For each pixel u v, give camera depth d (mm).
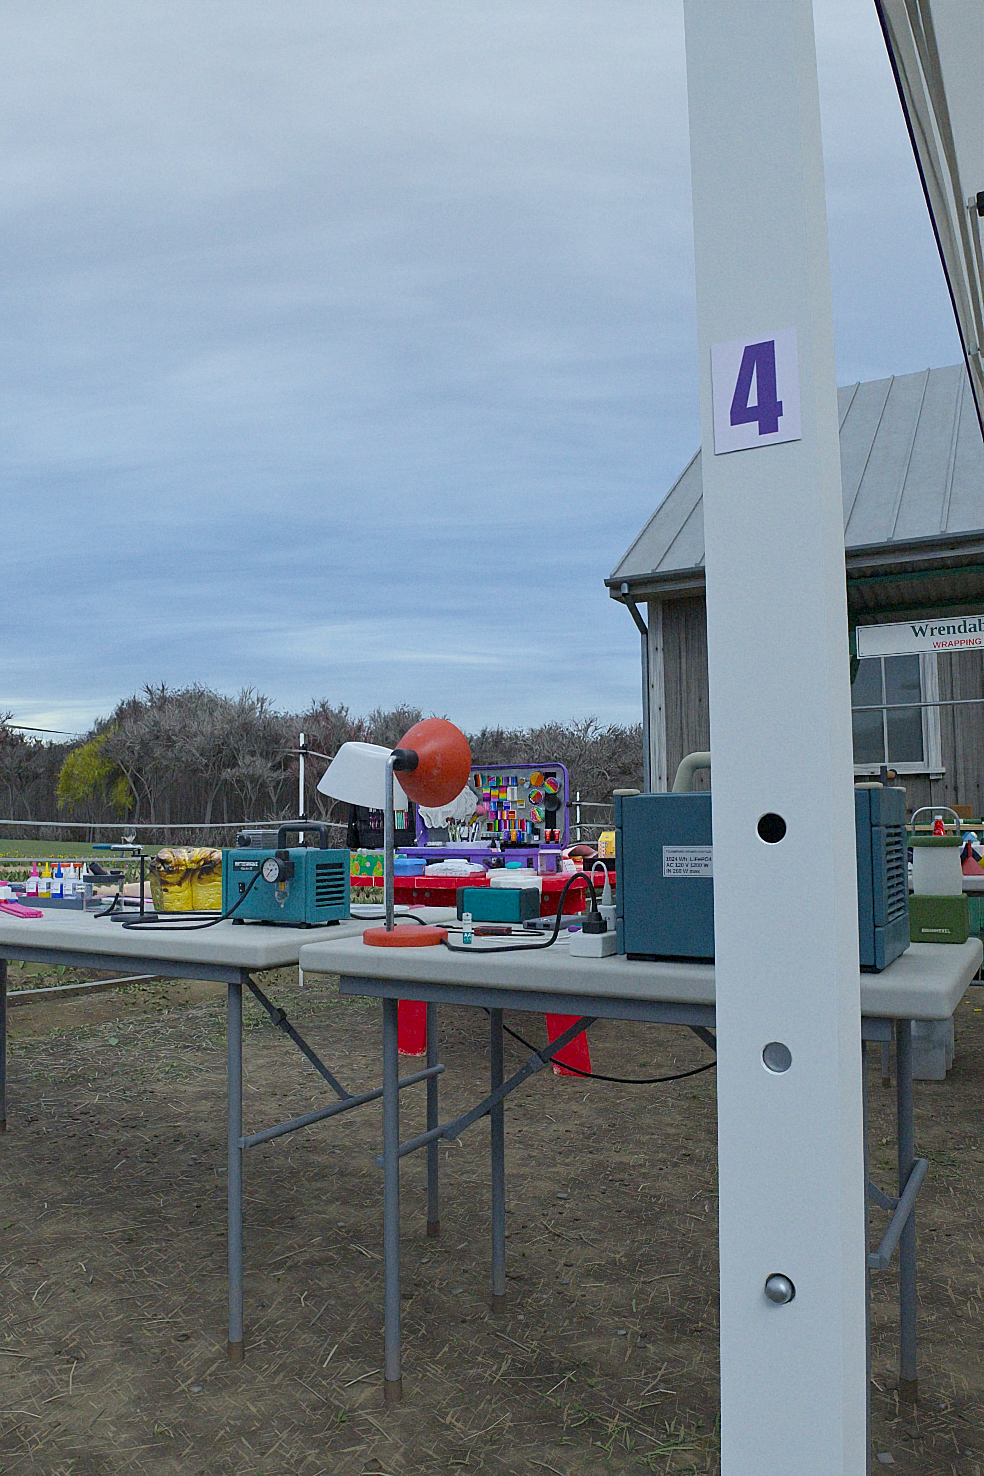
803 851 330
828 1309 316
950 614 6484
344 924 1988
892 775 6379
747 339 350
